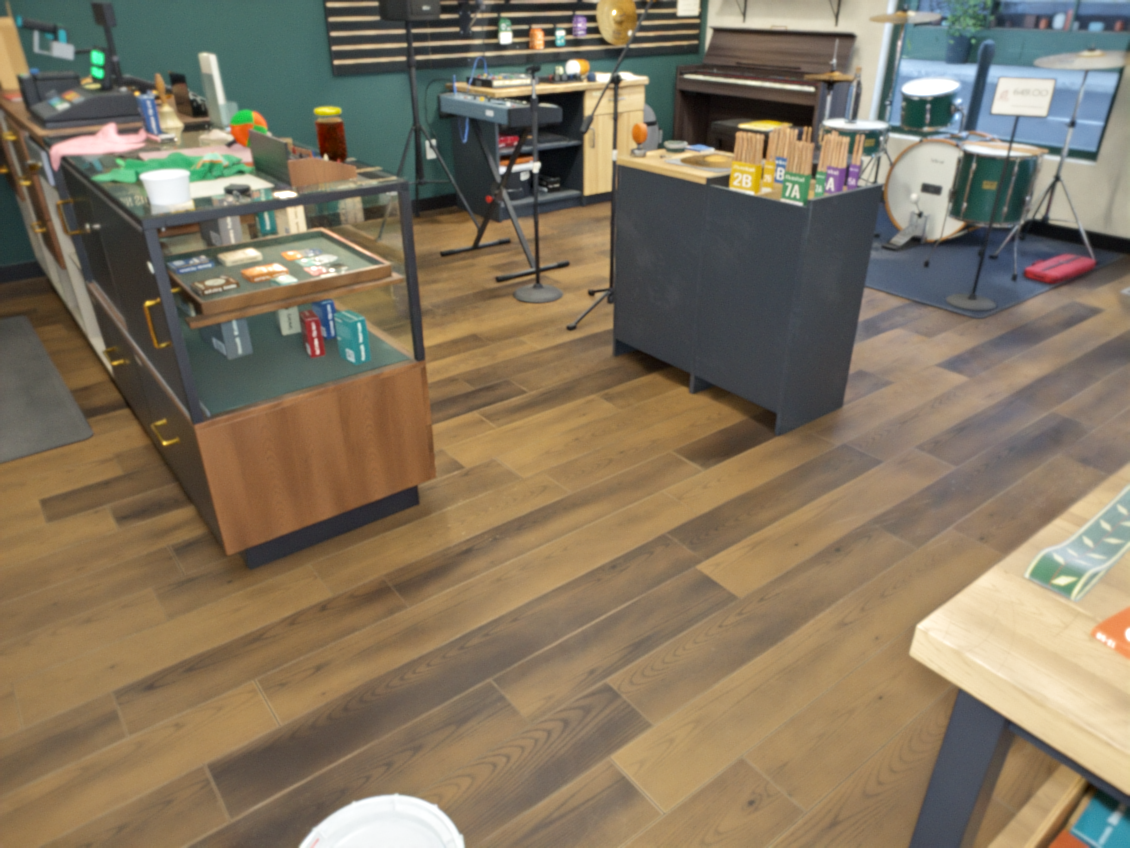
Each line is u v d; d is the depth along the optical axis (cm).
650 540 223.7
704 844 144.4
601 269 438.5
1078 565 82.5
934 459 261.5
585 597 202.9
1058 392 304.2
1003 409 292.2
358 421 212.2
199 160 211.4
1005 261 447.1
